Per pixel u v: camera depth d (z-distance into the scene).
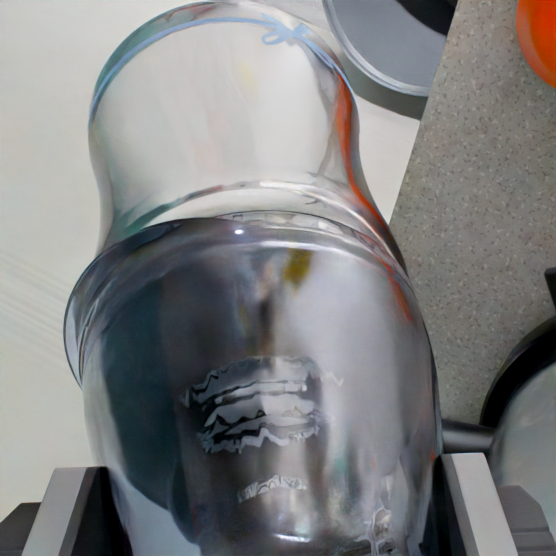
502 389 0.541
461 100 0.505
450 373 0.575
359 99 1.225
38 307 0.744
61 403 0.664
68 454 0.627
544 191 0.505
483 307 0.548
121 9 1.303
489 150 0.509
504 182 0.512
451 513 0.141
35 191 0.880
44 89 1.054
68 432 0.643
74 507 0.142
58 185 0.897
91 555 0.145
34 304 0.746
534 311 0.535
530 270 0.526
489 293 0.543
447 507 0.145
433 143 0.521
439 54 1.262
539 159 0.499
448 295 0.555
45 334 0.720
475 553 0.129
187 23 0.215
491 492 0.141
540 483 0.418
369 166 1.072
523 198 0.511
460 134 0.513
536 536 0.138
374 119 1.183
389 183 1.049
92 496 0.147
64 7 1.264
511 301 0.539
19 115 0.993
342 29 1.181
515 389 0.524
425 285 0.559
